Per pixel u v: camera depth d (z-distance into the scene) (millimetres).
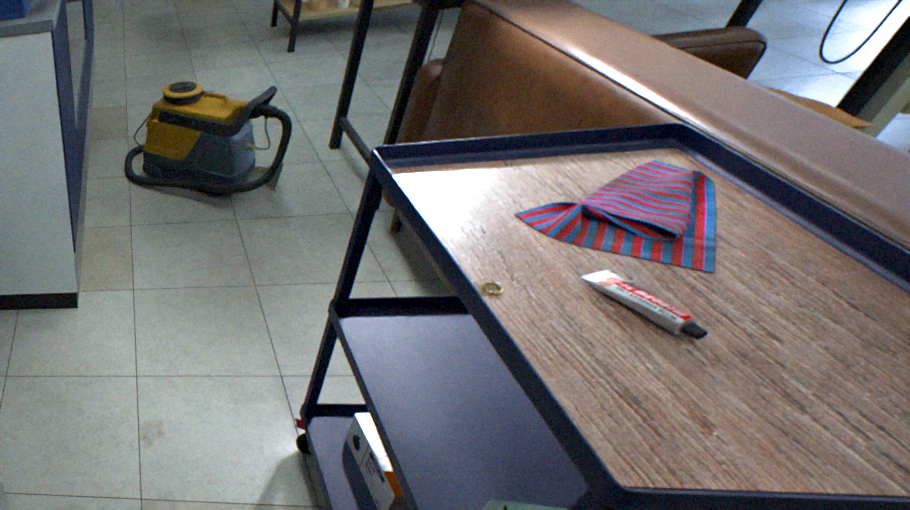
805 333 578
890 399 515
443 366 1012
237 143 2166
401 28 3328
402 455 900
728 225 706
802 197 694
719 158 790
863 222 685
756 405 531
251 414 1515
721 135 851
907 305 583
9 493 1456
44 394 1684
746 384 548
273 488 1351
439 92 1569
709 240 691
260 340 1705
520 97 1247
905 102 1619
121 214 2339
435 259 744
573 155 866
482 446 890
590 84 1067
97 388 1669
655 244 701
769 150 796
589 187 804
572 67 1114
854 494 463
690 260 673
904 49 1553
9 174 1631
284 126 2004
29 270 1855
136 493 1399
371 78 2901
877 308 586
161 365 1695
